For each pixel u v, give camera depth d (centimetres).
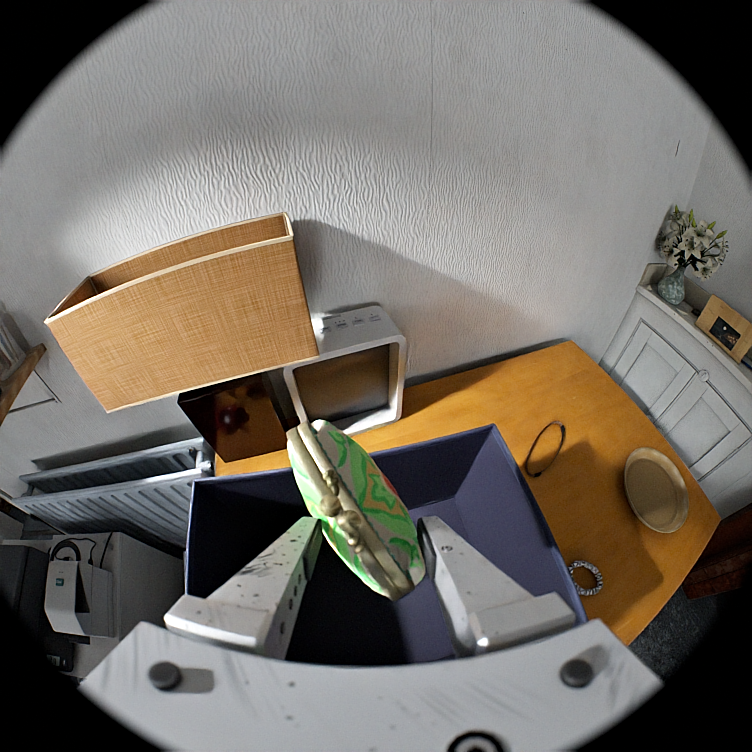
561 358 82.2
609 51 25.0
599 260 71.2
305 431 11.2
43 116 14.2
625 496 47.6
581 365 79.5
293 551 8.6
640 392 99.9
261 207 39.8
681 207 63.9
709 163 45.1
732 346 53.0
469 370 79.9
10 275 25.1
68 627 25.1
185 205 35.0
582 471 54.3
